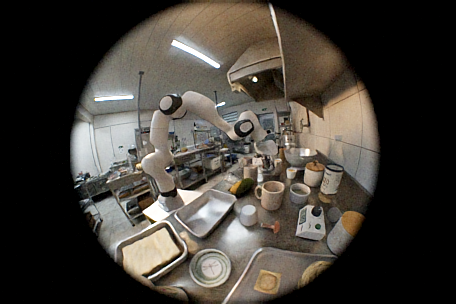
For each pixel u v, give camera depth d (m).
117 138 1.999
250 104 4.621
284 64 0.185
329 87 0.226
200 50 1.029
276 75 1.137
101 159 1.458
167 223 0.206
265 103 4.134
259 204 0.319
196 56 1.167
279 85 1.420
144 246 0.106
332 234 0.074
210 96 3.414
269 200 0.268
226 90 3.037
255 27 0.558
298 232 0.141
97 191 0.915
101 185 1.061
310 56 0.111
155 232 0.163
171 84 1.914
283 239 0.150
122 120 2.091
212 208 0.334
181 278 0.072
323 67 0.126
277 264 0.091
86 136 0.914
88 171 0.973
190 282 0.067
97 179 0.993
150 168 0.360
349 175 0.151
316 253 0.070
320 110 0.391
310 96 0.402
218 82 2.390
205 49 1.026
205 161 2.580
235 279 0.078
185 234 0.207
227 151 3.029
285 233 0.166
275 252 0.119
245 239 0.184
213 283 0.066
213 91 2.982
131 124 2.434
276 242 0.149
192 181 2.014
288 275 0.056
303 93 0.384
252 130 0.459
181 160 1.707
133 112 2.425
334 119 0.264
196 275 0.082
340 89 0.151
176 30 0.489
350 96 0.110
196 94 0.389
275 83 1.523
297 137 1.641
